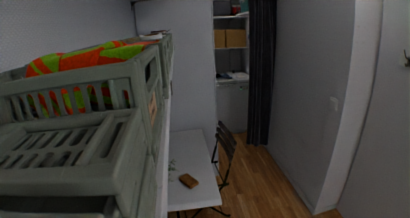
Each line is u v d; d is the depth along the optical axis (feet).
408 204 3.061
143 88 0.529
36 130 0.411
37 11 1.205
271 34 6.792
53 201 0.285
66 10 1.650
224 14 9.361
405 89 3.157
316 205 5.380
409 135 3.131
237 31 9.745
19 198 0.297
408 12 2.741
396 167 3.459
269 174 7.478
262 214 5.799
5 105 0.449
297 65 5.908
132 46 0.916
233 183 7.190
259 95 7.485
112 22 3.143
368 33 3.554
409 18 2.756
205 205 3.680
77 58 0.866
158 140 0.709
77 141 0.437
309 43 5.124
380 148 3.929
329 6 4.048
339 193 5.372
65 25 1.651
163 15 5.018
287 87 6.713
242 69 11.522
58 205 0.278
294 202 6.082
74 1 1.799
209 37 5.409
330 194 5.296
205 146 5.470
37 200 0.263
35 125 0.407
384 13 3.319
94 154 0.299
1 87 0.408
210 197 3.784
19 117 0.471
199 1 5.003
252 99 7.680
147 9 4.896
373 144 4.147
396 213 3.349
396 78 3.348
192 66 5.653
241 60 11.497
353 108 4.219
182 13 5.067
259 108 7.686
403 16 2.879
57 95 0.468
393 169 3.540
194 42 5.407
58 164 0.350
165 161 0.713
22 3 1.022
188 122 6.285
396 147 3.469
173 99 5.940
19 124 0.403
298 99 6.100
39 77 0.420
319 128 5.151
